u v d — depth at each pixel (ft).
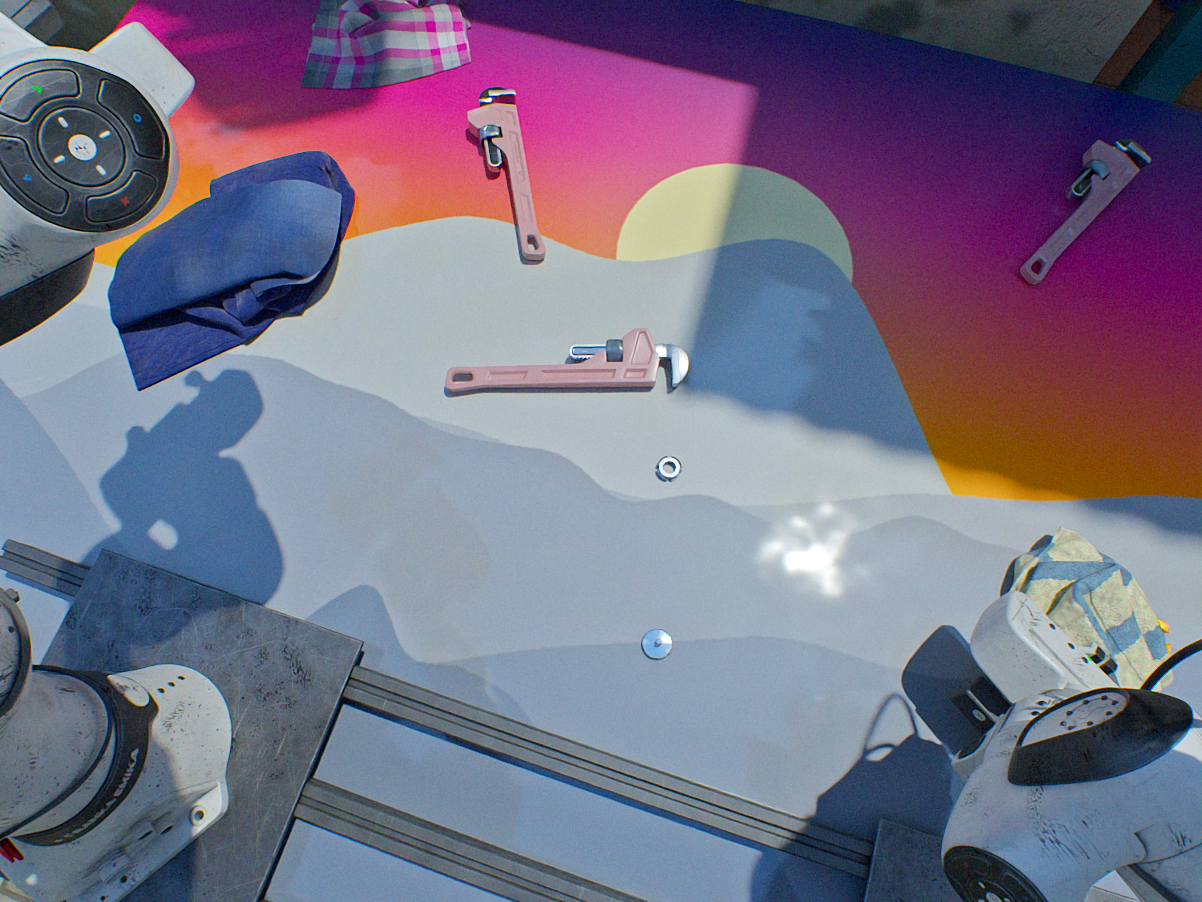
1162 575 2.379
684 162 2.978
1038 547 2.417
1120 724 1.322
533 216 2.830
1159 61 3.191
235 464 2.546
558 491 2.501
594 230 2.867
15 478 2.536
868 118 3.052
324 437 2.578
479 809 2.163
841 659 2.301
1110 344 2.675
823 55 3.177
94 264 2.842
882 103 3.080
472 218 2.893
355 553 2.433
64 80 0.931
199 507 2.493
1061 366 2.646
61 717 1.535
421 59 3.181
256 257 2.622
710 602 2.367
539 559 2.421
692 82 3.127
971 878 1.430
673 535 2.444
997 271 2.787
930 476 2.506
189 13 3.315
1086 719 1.404
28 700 1.433
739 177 2.950
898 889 1.974
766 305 2.743
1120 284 2.764
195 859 2.014
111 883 1.967
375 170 2.981
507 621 2.352
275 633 2.228
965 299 2.746
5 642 1.164
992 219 2.871
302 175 2.783
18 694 1.159
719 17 3.261
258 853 2.019
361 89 3.135
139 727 1.771
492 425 2.587
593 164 2.979
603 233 2.862
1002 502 2.471
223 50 3.229
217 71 3.185
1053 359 2.656
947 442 2.548
